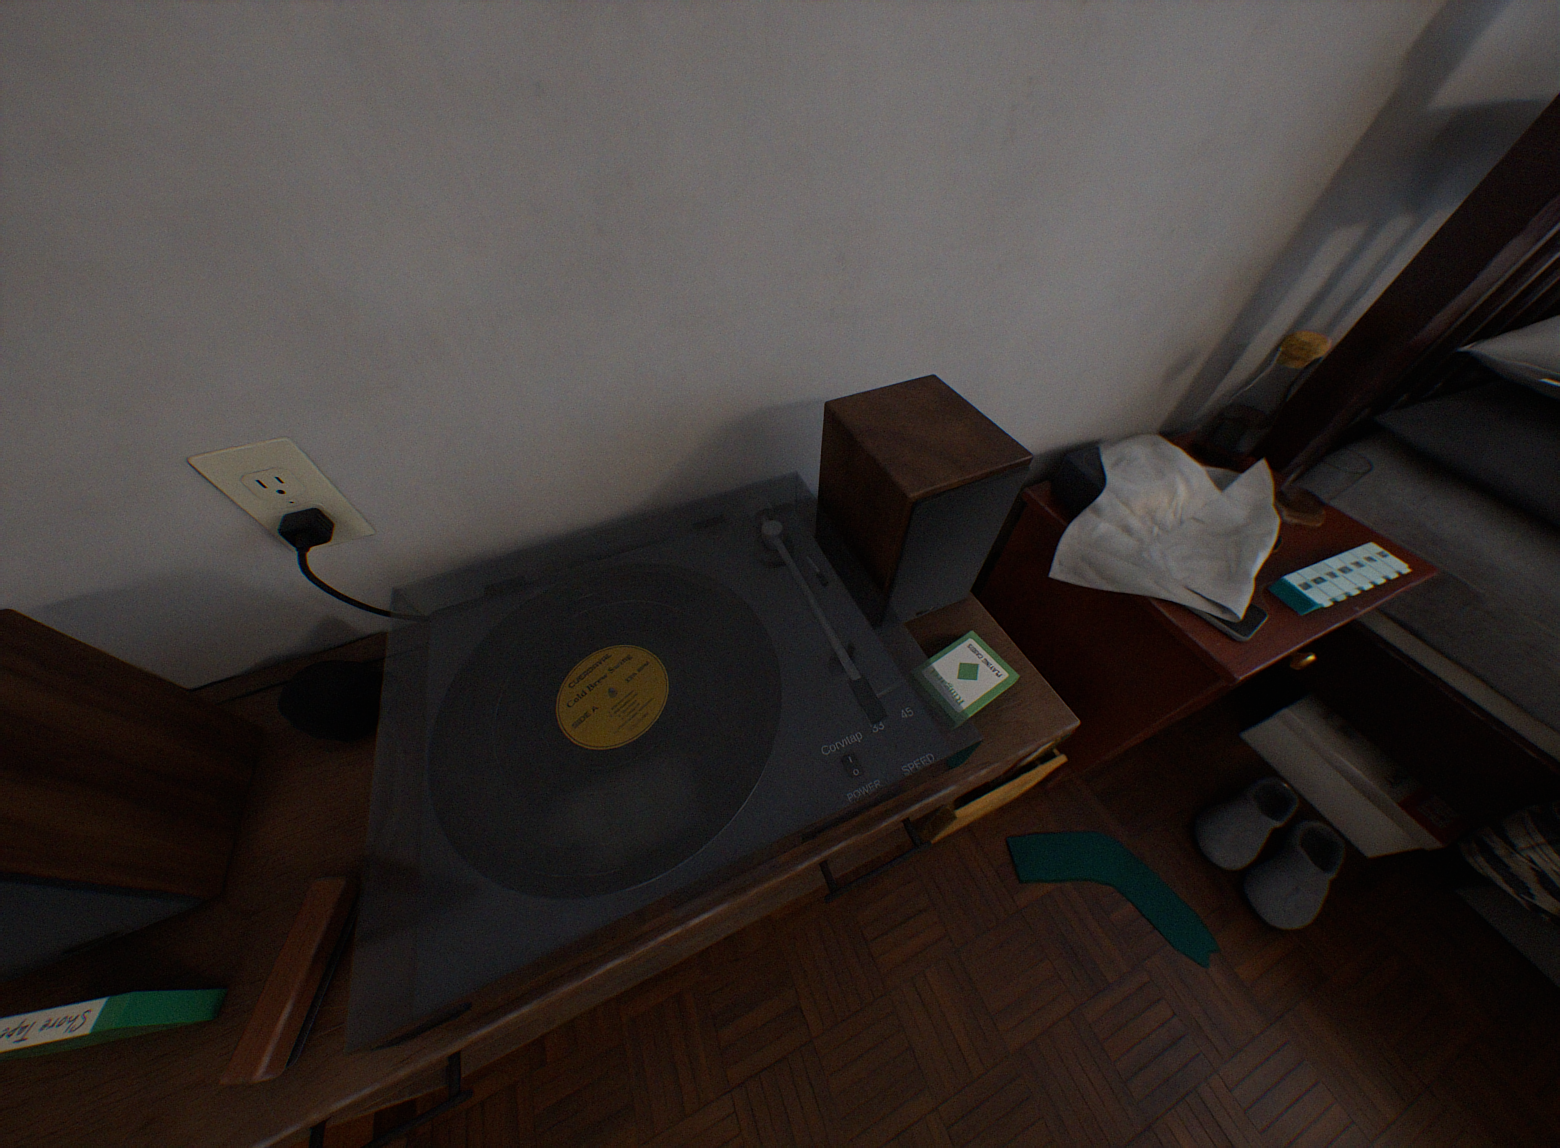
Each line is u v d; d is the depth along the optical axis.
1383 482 0.863
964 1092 0.798
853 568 0.531
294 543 0.428
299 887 0.396
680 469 0.578
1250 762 1.132
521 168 0.340
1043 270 0.586
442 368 0.406
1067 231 0.561
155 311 0.318
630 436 0.521
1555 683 0.733
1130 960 0.904
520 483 0.508
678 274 0.428
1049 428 0.829
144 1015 0.307
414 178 0.323
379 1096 0.433
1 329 0.298
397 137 0.307
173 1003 0.322
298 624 0.520
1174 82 0.486
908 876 0.991
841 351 0.552
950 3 0.371
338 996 0.353
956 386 0.667
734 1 0.324
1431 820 0.917
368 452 0.429
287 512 0.431
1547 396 0.802
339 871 0.403
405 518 0.485
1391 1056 0.822
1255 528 0.739
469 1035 0.340
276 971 0.336
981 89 0.421
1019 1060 0.822
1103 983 0.884
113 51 0.249
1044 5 0.396
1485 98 0.686
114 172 0.274
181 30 0.252
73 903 0.319
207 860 0.387
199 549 0.429
